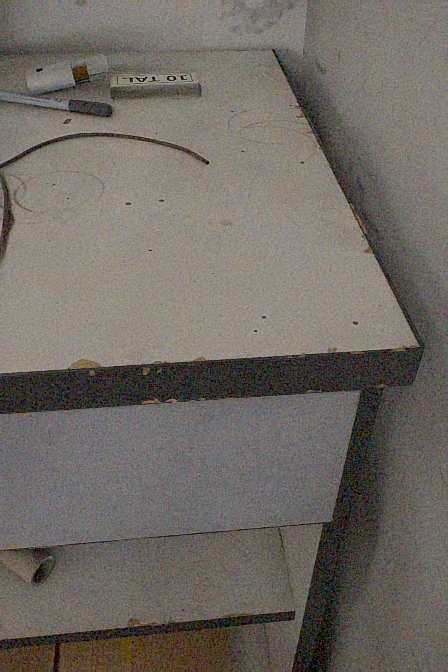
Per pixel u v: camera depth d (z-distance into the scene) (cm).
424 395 38.2
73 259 34.3
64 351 28.6
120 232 36.5
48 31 61.4
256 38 63.9
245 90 54.5
